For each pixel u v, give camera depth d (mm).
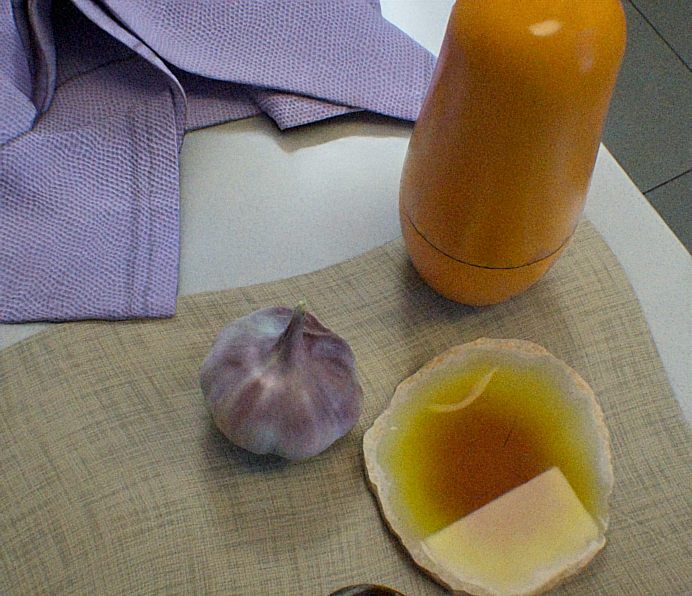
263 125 422
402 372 373
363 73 417
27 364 371
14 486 351
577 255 396
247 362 330
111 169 402
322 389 330
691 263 397
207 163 413
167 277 386
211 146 417
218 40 420
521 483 349
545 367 369
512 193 301
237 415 328
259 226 400
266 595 336
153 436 360
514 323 383
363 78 417
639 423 366
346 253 396
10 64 421
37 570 338
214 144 417
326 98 414
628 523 349
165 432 361
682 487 355
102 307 379
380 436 356
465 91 276
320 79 415
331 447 360
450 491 347
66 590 336
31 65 405
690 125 1524
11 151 390
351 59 418
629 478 356
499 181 297
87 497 350
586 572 342
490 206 308
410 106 419
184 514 348
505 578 334
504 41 259
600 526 343
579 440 357
